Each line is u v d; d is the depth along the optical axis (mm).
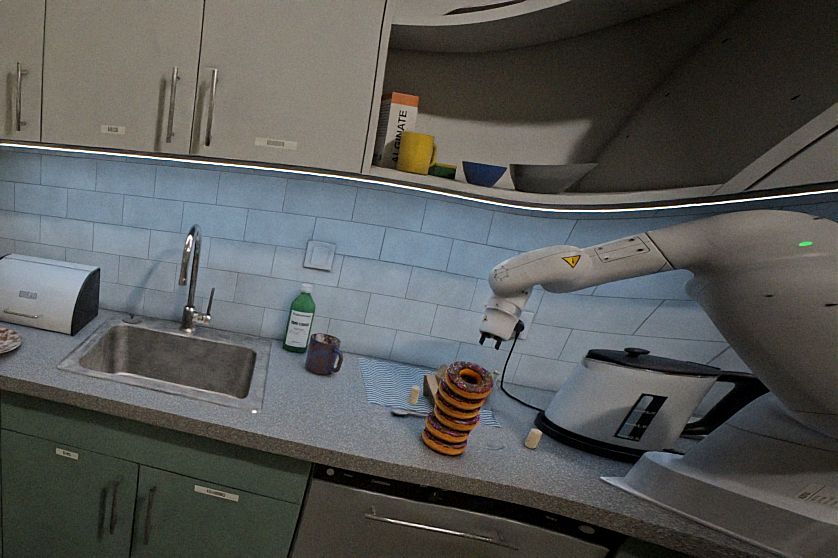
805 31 1062
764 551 953
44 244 1847
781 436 943
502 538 1054
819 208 1250
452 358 1532
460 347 1513
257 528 1278
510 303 1057
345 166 1178
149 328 1702
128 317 1762
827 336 836
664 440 1123
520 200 1072
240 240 1626
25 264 1716
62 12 1260
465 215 1393
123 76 1269
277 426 1185
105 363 1667
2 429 1436
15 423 1414
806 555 949
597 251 969
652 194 1021
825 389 851
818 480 943
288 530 1253
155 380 1736
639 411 1108
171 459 1292
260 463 1218
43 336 1580
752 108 1042
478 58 1242
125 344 1739
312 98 1153
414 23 1039
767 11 1128
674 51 1186
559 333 1403
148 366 1736
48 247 1845
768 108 1026
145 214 1695
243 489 1255
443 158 1346
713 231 909
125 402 1237
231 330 1731
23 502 1500
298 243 1575
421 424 1232
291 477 1204
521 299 1054
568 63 1209
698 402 1104
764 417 954
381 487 1135
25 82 1351
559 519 1028
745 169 999
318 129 1171
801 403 865
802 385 856
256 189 1562
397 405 1317
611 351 1159
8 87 1369
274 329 1684
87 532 1460
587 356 1188
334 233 1532
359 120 1135
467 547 1112
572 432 1166
